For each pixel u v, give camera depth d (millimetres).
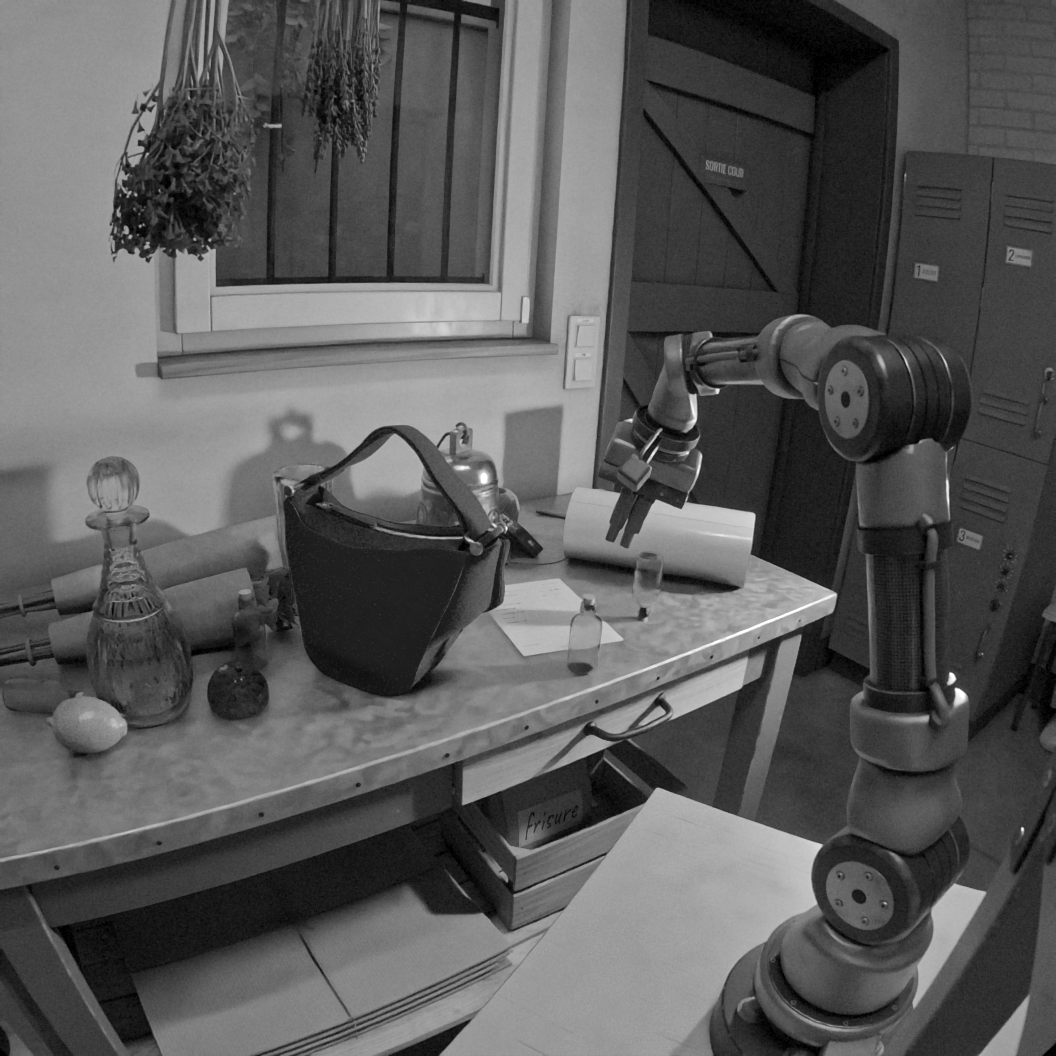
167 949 1040
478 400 1440
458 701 860
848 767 2061
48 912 612
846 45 1884
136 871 664
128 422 1077
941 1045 206
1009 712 2314
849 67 1972
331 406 1271
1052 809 173
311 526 868
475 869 1326
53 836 574
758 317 2218
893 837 402
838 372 419
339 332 1298
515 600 1117
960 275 1935
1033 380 1809
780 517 2538
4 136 822
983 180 1800
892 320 2155
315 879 1249
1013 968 187
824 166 2142
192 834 641
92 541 1094
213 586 904
